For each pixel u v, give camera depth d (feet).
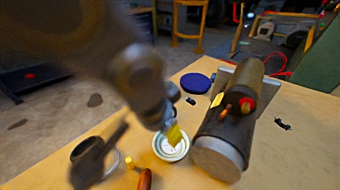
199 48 10.633
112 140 0.449
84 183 0.388
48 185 0.973
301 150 1.200
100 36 0.196
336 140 1.290
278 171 1.063
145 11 8.756
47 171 1.039
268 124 1.404
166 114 0.564
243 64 1.075
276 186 0.987
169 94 0.585
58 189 0.954
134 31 0.234
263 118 1.464
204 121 1.009
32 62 7.595
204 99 1.681
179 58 9.878
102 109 5.903
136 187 0.959
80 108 5.927
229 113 0.956
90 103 6.173
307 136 1.310
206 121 0.985
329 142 1.272
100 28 0.190
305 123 1.427
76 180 0.387
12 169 4.094
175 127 0.645
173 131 0.633
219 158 0.796
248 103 0.786
